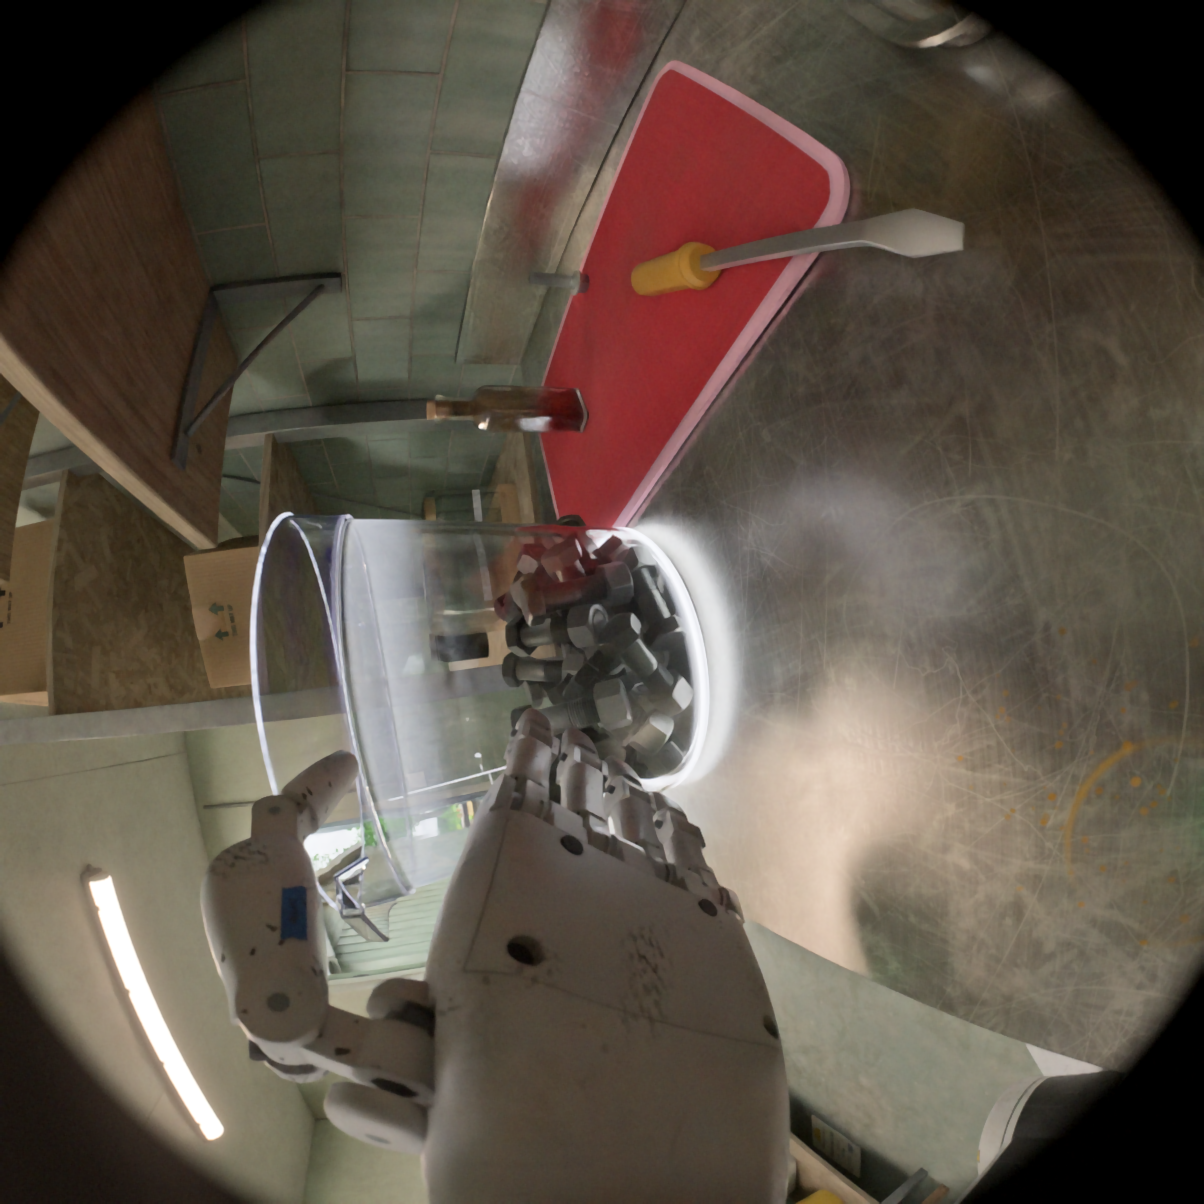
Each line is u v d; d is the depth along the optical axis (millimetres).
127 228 165
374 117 230
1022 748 113
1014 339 99
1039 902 100
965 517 128
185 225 242
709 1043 61
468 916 70
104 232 142
